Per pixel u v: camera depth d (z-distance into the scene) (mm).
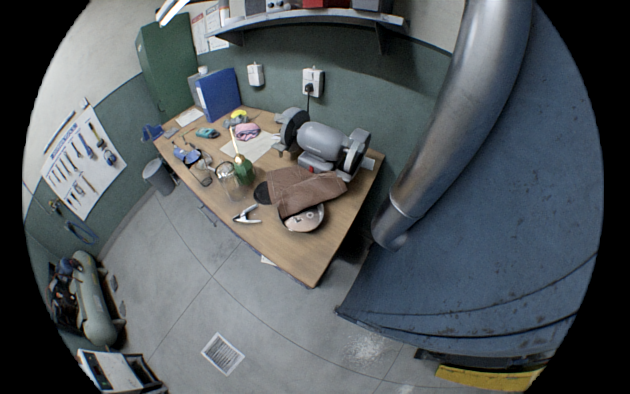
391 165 824
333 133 560
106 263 877
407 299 334
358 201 614
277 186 638
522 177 118
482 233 192
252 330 929
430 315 207
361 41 474
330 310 1070
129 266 993
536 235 67
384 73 529
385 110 644
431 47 346
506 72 96
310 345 889
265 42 659
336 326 988
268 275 1224
